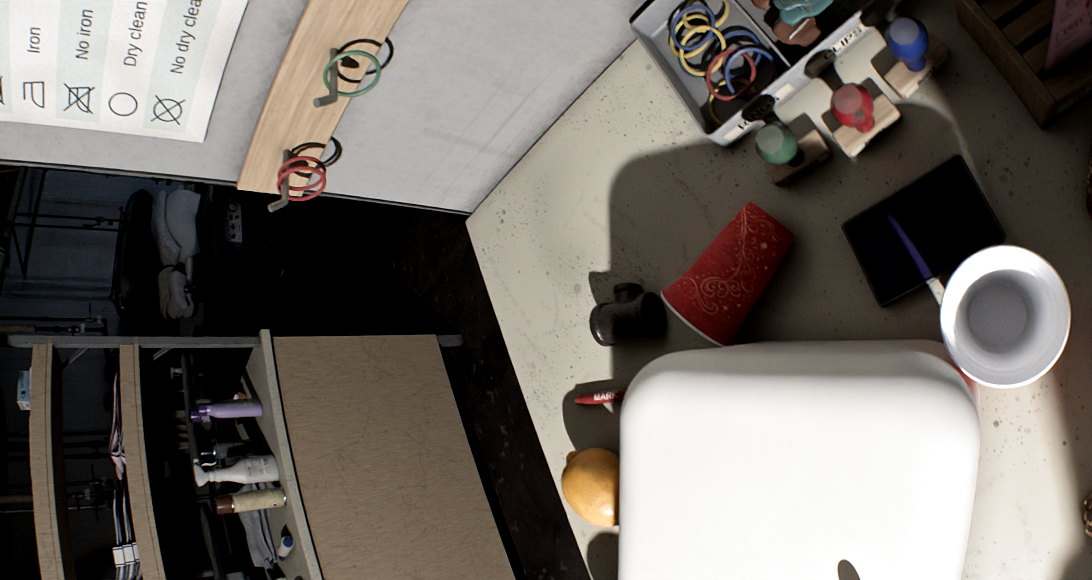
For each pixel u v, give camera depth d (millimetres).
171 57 350
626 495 336
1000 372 235
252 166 487
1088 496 232
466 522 1824
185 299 3256
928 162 338
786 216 429
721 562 279
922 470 205
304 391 1689
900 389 219
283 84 418
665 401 316
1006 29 247
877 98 349
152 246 3611
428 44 469
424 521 1721
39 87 296
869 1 360
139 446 1210
